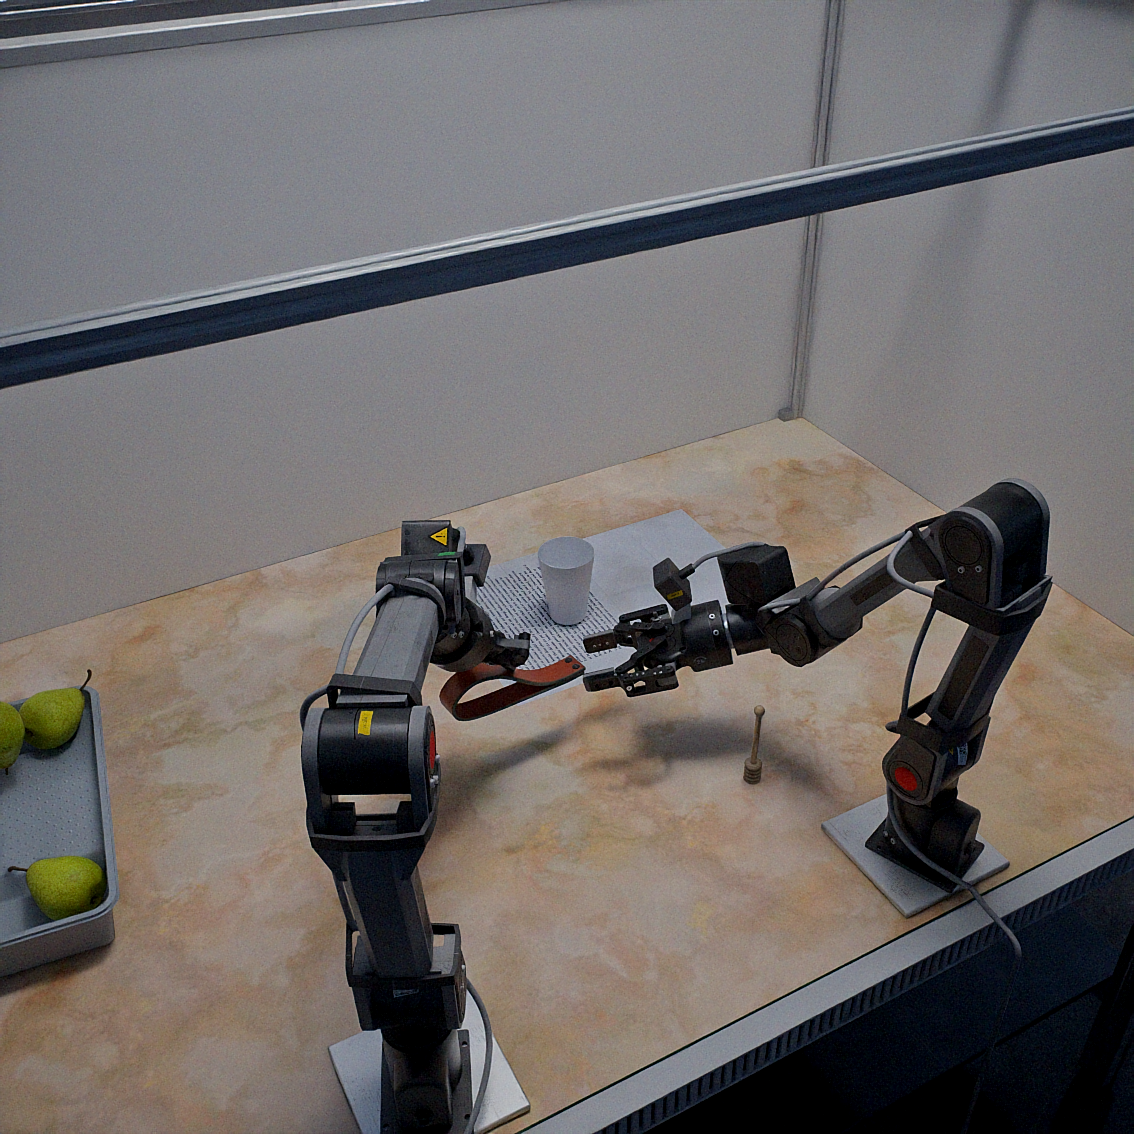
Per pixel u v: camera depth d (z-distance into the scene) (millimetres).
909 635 1561
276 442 1637
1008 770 1353
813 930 1178
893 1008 1656
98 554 1596
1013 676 1488
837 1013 1124
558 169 1629
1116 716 1423
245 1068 1069
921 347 1750
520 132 1575
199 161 1402
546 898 1219
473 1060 1060
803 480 1895
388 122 1485
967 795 1323
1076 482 1560
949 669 1095
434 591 1007
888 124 1679
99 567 1606
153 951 1176
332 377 1627
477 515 1832
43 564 1566
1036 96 1442
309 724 787
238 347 1542
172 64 1336
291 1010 1117
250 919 1206
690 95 1668
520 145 1585
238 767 1387
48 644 1590
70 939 1151
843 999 1116
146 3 1276
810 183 649
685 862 1253
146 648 1577
